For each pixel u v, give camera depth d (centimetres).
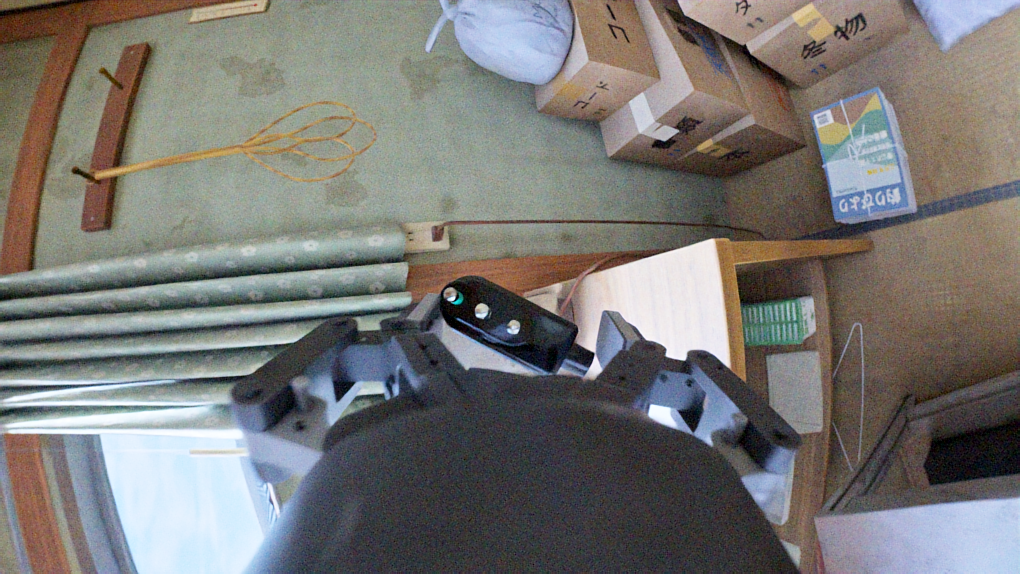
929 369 43.3
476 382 7.4
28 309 30.9
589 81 60.9
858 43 44.2
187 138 54.1
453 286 15.5
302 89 64.0
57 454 34.6
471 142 75.0
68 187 41.9
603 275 46.8
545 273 75.1
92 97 44.4
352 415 7.1
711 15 49.0
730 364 28.6
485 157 75.6
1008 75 24.0
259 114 60.3
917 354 46.3
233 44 58.7
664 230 89.4
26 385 30.3
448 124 73.8
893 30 37.7
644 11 58.9
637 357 9.8
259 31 61.1
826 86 60.1
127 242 47.5
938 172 39.4
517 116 79.6
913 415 39.5
